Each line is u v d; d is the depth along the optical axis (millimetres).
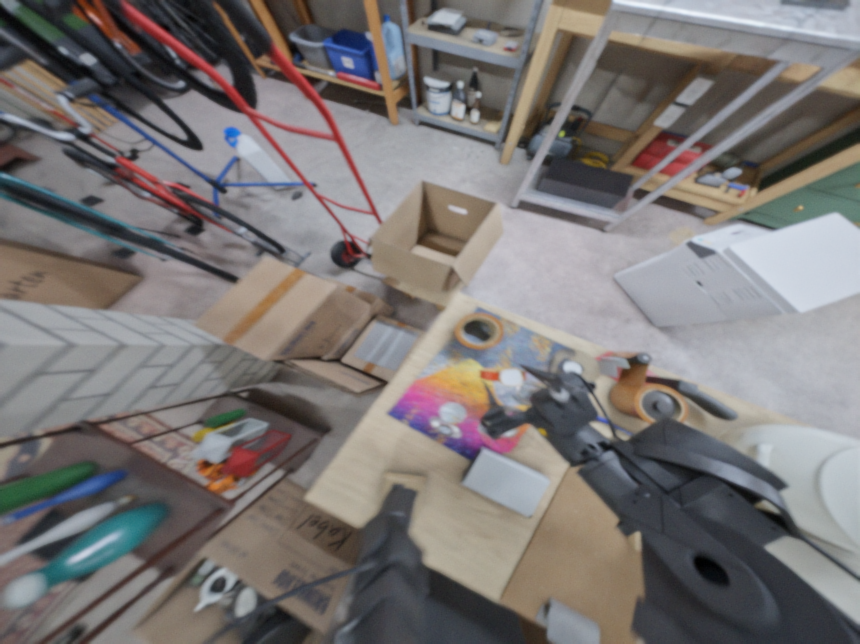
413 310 1254
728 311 897
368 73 1470
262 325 582
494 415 228
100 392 542
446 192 691
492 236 716
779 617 71
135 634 598
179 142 1313
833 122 1067
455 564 314
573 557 314
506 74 1413
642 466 141
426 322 1233
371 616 158
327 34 1505
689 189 1277
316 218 1443
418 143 1643
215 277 1317
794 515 260
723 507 112
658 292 1115
